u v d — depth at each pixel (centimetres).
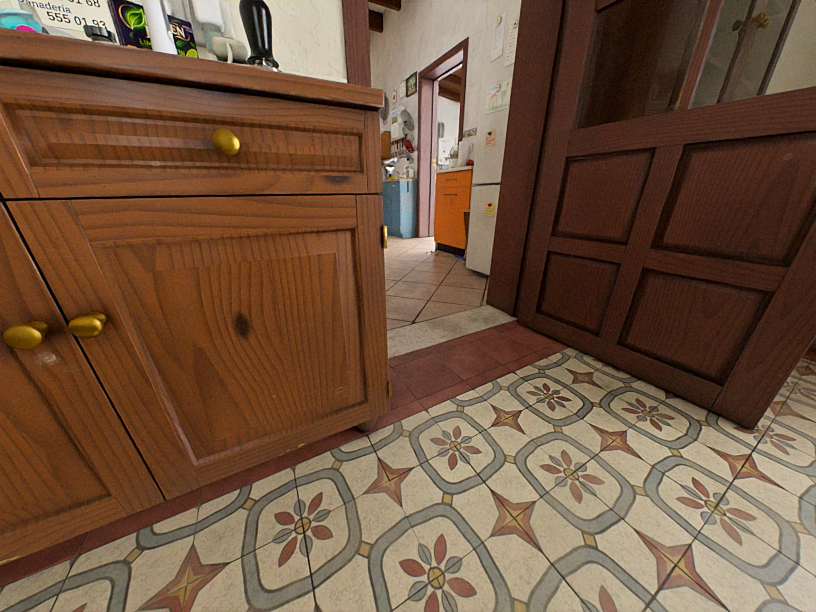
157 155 34.9
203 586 45.8
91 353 38.0
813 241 60.1
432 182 390.9
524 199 127.6
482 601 44.0
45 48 26.7
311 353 54.8
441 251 314.9
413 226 410.7
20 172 29.7
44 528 42.3
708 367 79.8
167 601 44.0
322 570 47.9
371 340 60.7
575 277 108.9
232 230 41.3
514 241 137.2
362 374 63.7
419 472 65.0
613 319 99.6
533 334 128.2
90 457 42.2
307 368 55.5
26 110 28.9
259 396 52.5
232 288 44.0
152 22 32.4
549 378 97.6
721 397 78.3
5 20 29.5
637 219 87.6
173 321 41.6
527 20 110.3
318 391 58.6
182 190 36.9
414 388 93.3
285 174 42.1
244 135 38.5
